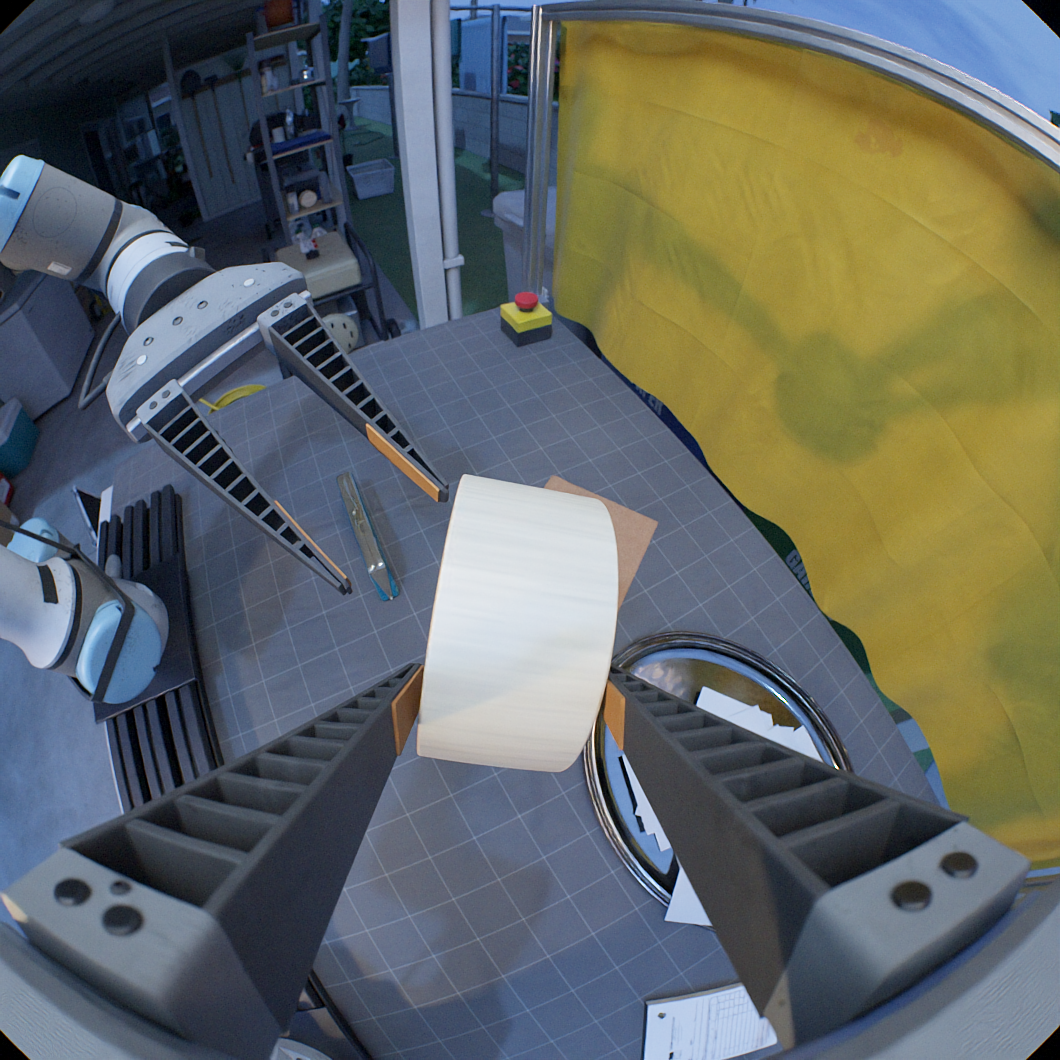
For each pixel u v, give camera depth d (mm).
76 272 162
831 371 403
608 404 716
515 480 628
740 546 583
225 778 54
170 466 634
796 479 527
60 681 1113
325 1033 226
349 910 341
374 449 653
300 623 508
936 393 314
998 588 294
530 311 762
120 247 171
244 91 2654
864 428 411
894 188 239
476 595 118
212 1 1390
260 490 159
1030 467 229
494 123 2447
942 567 360
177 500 579
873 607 466
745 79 288
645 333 660
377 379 738
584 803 417
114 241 170
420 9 663
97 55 1103
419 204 1218
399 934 332
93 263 167
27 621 188
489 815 408
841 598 496
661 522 600
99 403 1949
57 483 1622
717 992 282
